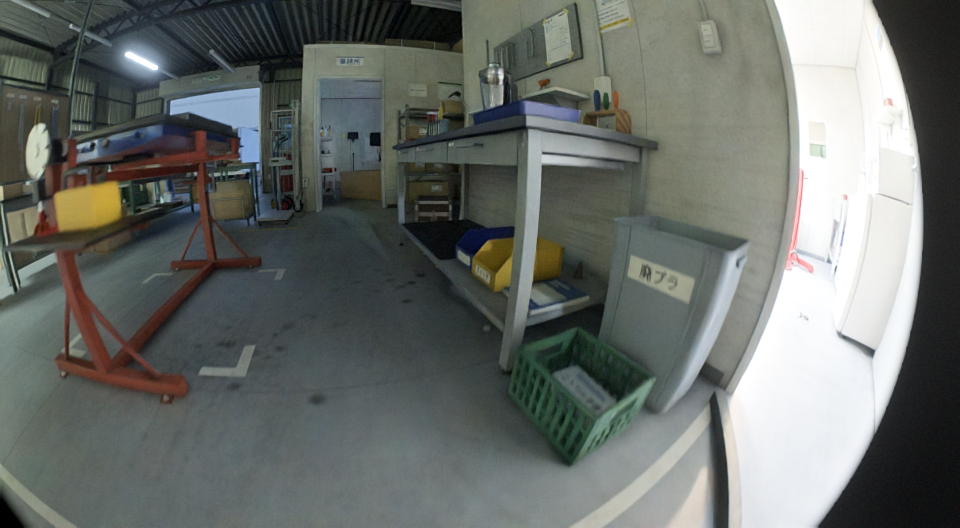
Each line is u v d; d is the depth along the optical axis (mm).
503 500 435
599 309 1237
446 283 1711
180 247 2258
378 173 5190
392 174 4338
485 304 1040
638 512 287
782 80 305
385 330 1211
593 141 810
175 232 2838
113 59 3533
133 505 193
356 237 2748
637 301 709
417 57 4059
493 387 845
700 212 724
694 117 695
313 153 3948
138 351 774
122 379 551
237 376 815
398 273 1869
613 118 1088
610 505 340
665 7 655
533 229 784
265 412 682
